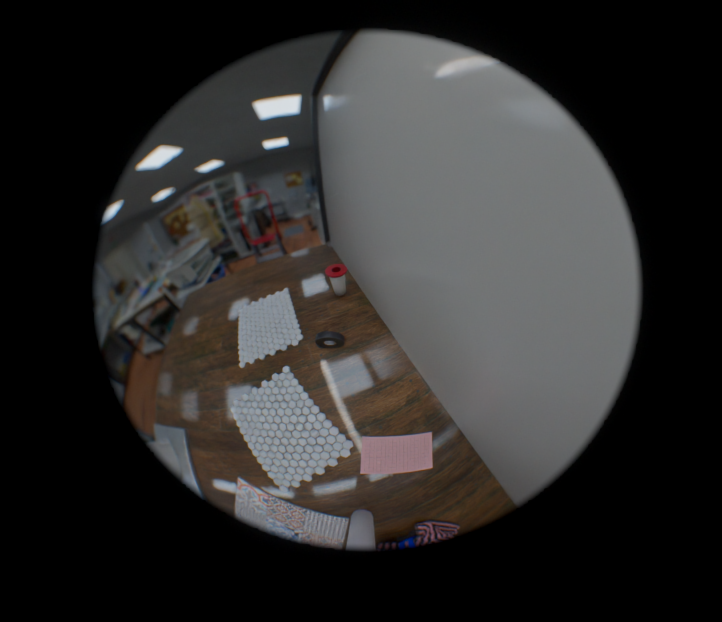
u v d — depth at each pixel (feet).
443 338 0.721
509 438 0.266
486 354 0.464
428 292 0.739
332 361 1.194
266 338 1.295
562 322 0.173
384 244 0.989
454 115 0.193
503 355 0.384
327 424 0.766
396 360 1.206
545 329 0.227
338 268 1.585
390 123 0.414
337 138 0.927
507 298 0.349
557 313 0.189
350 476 0.448
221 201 5.148
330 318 1.553
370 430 0.755
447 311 0.645
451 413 0.764
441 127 0.263
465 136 0.226
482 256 0.399
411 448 0.614
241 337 1.264
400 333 1.234
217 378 0.861
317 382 1.039
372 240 1.135
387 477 0.440
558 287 0.181
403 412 0.856
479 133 0.184
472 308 0.501
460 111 0.166
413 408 0.874
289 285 1.956
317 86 0.537
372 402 0.930
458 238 0.465
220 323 1.377
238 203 6.511
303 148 9.920
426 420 0.784
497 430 0.356
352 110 0.538
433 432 0.698
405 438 0.682
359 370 1.139
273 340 1.288
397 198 0.677
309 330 1.429
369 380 1.072
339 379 1.072
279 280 2.044
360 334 1.413
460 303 0.556
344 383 1.048
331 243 2.811
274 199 12.103
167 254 4.291
